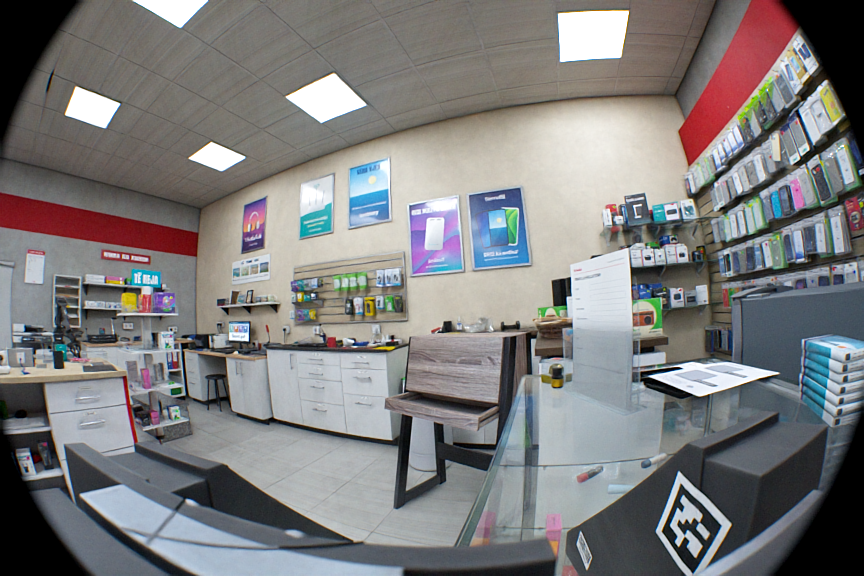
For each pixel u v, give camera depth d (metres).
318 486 1.841
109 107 1.646
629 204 2.230
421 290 3.099
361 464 2.237
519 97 2.725
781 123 0.845
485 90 2.632
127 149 2.403
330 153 3.640
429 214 3.115
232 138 2.908
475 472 2.033
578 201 2.629
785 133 0.807
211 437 2.474
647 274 2.375
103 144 2.107
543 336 1.724
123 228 3.247
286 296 3.720
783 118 0.812
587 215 2.595
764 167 1.077
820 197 0.641
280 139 3.153
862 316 0.220
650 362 1.118
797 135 0.703
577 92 2.556
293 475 1.968
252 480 1.800
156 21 1.106
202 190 4.025
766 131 1.007
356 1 1.521
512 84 2.525
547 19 1.689
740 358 0.651
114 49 1.110
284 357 3.043
